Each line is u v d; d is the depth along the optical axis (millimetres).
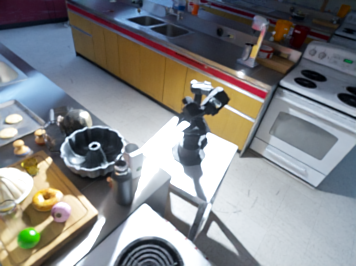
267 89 1833
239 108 2121
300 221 1912
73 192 824
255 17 1827
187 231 1723
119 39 2818
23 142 1030
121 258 714
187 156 1217
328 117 1760
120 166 750
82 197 812
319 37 3747
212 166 1231
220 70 2067
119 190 776
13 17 4277
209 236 1714
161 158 1229
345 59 1979
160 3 2957
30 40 4043
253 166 2338
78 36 3431
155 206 1018
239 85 2009
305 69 2182
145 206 862
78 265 684
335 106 1730
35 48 3819
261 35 1862
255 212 1924
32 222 724
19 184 722
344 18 3913
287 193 2124
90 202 846
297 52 2130
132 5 3233
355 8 5671
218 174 1193
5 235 685
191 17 2698
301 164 2160
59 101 1300
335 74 2098
